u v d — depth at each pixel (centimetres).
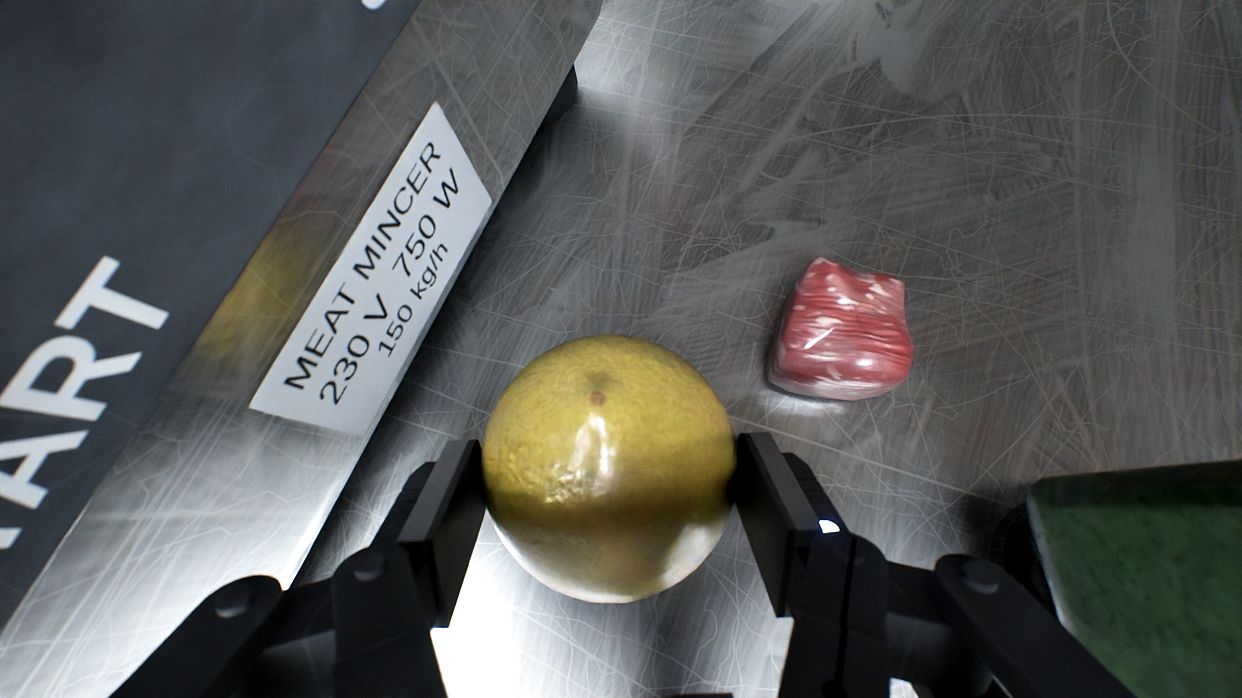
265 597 8.2
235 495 10.4
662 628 15.5
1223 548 8.1
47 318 6.4
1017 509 15.1
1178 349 16.7
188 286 7.8
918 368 17.2
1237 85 19.2
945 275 18.0
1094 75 19.9
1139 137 19.0
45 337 6.4
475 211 14.9
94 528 8.1
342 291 11.1
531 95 15.5
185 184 7.3
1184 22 20.2
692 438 10.9
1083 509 10.8
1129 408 16.3
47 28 5.5
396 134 11.0
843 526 10.2
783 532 9.9
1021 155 19.1
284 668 8.1
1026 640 7.4
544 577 11.5
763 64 21.3
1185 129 18.9
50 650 8.1
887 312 14.8
